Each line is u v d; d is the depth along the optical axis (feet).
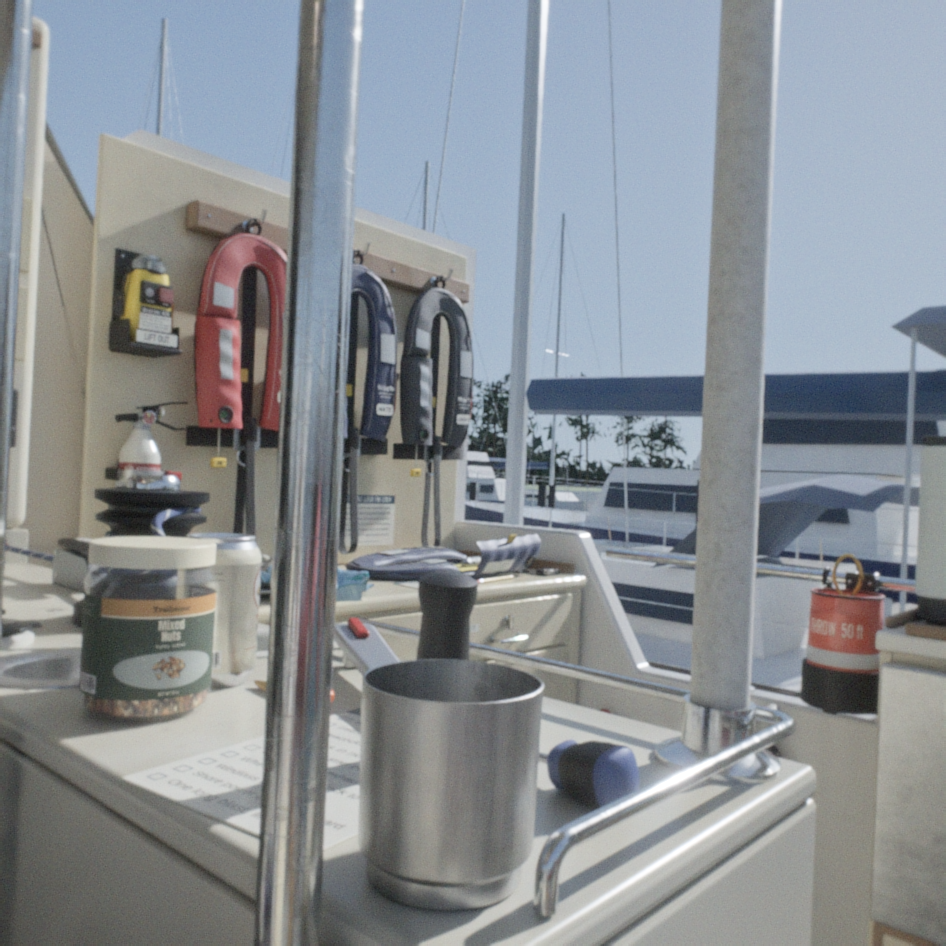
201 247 6.069
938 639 3.939
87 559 3.753
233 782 1.552
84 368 5.730
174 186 5.900
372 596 5.369
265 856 1.022
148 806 1.475
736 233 1.763
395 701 1.134
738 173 1.764
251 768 1.629
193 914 1.360
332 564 1.041
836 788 5.802
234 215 6.096
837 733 5.811
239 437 6.132
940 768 3.818
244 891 1.273
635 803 1.286
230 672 2.211
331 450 1.030
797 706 6.014
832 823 5.812
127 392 5.691
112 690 1.867
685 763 1.730
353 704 2.131
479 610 6.098
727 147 1.781
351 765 1.672
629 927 1.257
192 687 1.943
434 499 7.583
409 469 7.698
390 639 5.445
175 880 1.401
